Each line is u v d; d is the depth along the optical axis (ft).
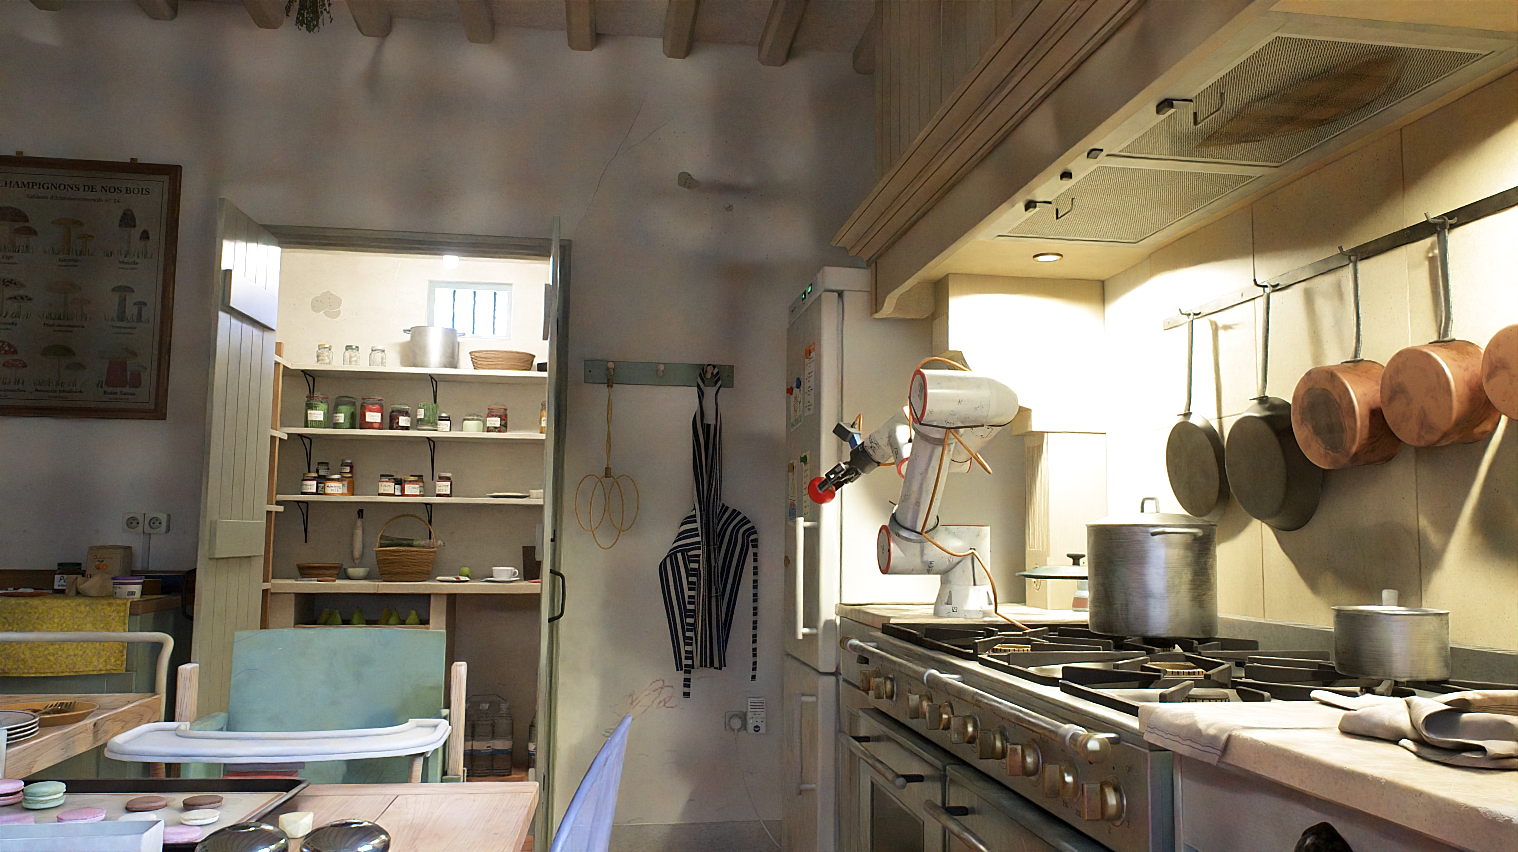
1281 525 7.009
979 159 7.214
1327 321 6.747
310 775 6.413
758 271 13.247
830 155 13.517
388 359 17.727
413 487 16.954
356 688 6.532
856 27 12.989
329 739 5.352
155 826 3.506
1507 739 3.046
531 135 12.983
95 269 12.097
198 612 10.512
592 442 12.763
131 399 12.031
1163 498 8.631
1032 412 9.655
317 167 12.579
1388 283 6.234
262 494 12.101
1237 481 7.273
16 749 5.271
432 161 12.781
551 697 12.399
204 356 12.208
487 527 17.720
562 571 12.579
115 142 12.273
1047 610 9.458
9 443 11.829
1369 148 6.418
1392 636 4.764
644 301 13.005
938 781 6.269
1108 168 6.830
